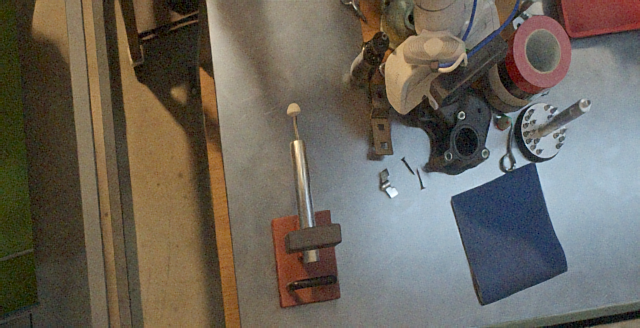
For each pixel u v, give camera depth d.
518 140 1.424
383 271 1.385
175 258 2.219
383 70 1.430
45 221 2.209
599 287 1.407
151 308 2.196
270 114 1.409
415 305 1.380
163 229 2.228
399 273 1.386
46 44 2.278
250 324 1.357
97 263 1.437
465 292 1.389
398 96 1.263
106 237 2.214
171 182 2.248
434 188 1.411
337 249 1.384
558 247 1.396
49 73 2.267
